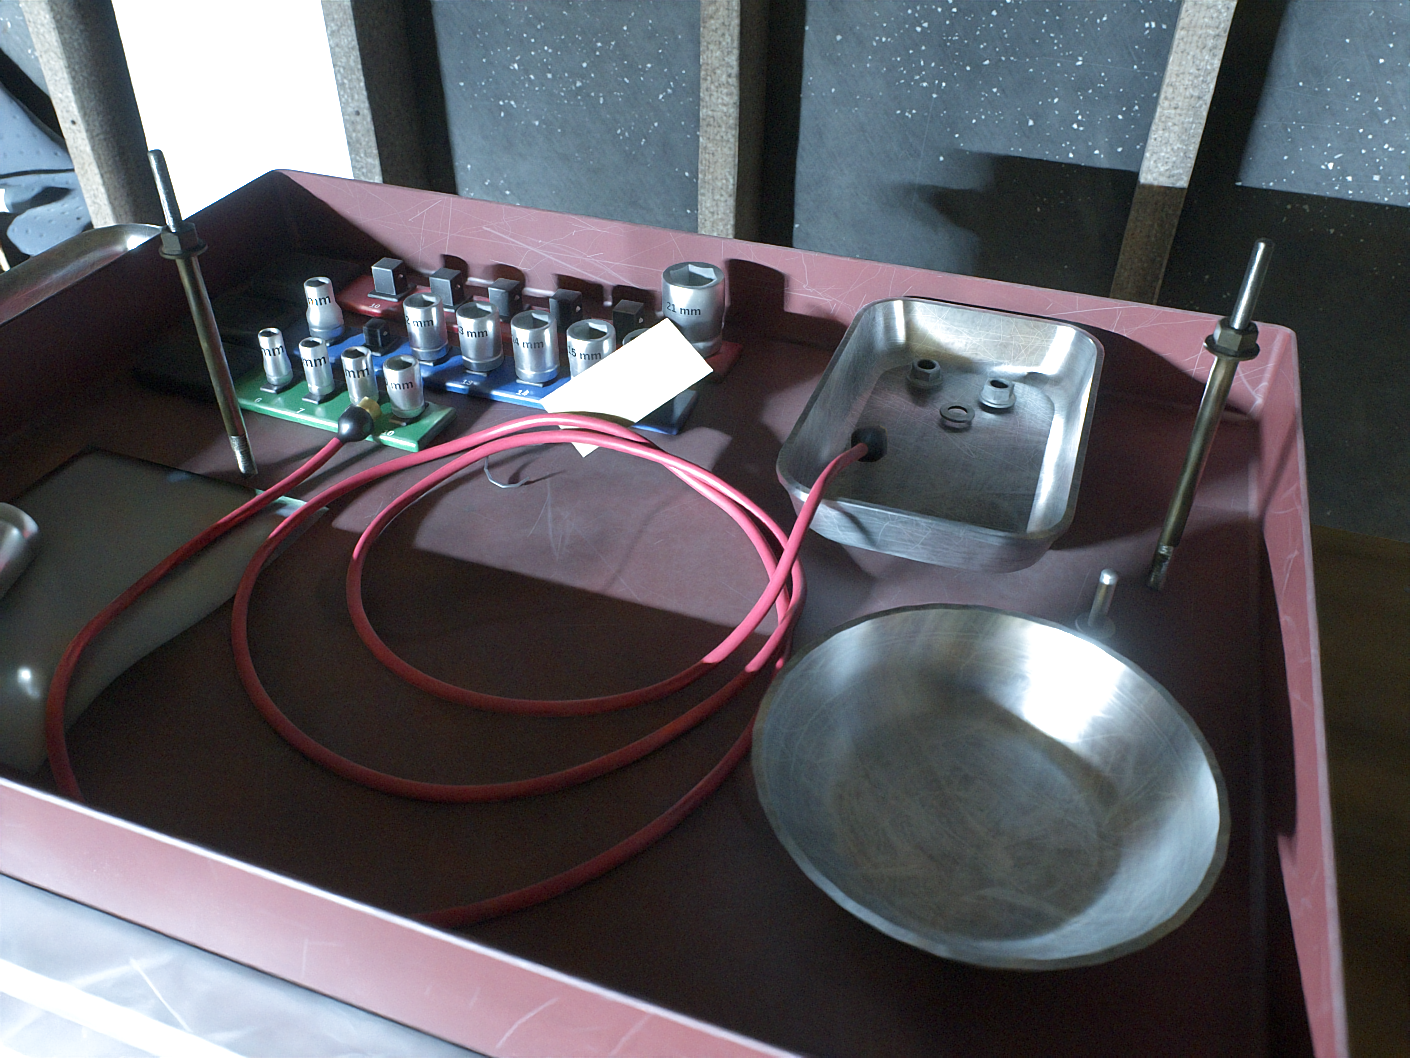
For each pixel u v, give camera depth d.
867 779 0.368
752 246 0.588
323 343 0.540
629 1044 0.278
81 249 0.630
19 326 0.525
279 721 0.393
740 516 0.483
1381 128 1.002
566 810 0.371
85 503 0.496
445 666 0.421
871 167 1.176
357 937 0.295
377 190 0.648
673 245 0.603
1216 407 0.403
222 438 0.537
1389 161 1.015
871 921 0.295
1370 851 0.421
